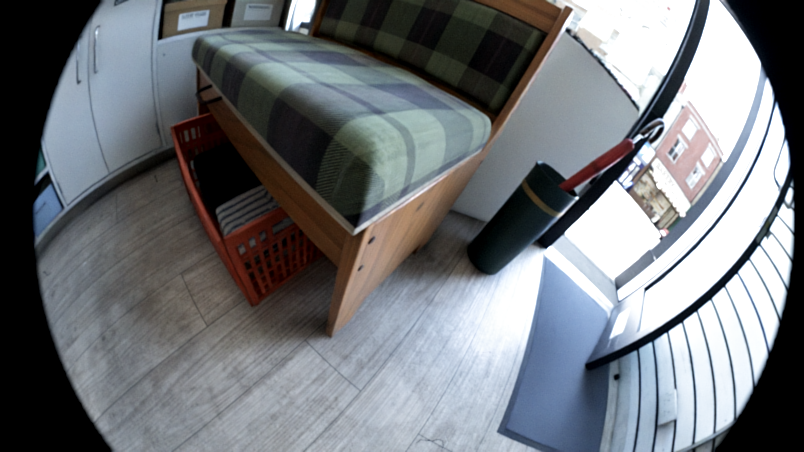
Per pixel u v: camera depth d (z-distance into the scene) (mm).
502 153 841
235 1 385
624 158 746
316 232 286
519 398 520
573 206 995
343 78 263
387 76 350
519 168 883
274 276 474
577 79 589
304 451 275
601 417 493
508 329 706
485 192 981
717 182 537
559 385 583
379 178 172
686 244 740
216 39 283
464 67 477
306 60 288
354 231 190
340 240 259
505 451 385
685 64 323
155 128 429
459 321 666
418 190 272
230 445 202
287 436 285
